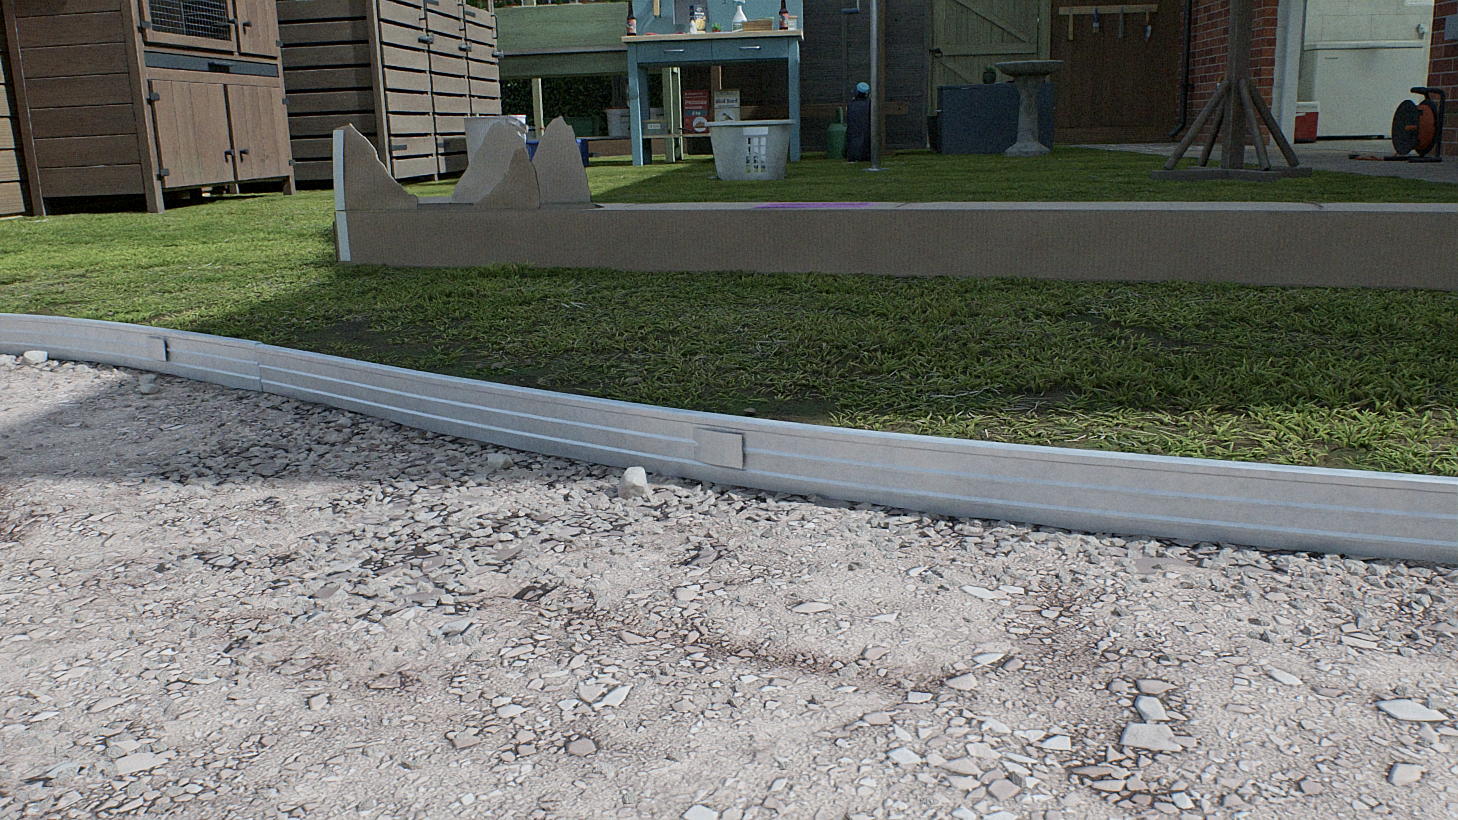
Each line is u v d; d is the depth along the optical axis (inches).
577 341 51.62
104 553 34.45
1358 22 411.02
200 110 180.60
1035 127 299.36
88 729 23.97
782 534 34.20
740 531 34.61
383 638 27.99
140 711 24.68
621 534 34.80
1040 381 41.09
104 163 169.03
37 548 35.04
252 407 52.53
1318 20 412.07
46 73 166.51
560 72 334.68
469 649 27.19
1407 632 26.39
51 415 53.01
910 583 30.29
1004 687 24.37
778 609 28.95
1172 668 25.21
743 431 37.99
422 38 237.74
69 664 27.03
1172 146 366.70
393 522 36.01
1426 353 44.55
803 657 26.56
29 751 23.01
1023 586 30.05
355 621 29.00
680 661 26.32
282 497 39.35
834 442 36.34
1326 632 26.69
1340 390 38.96
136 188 169.54
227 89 189.18
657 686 25.05
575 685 25.29
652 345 51.20
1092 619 28.01
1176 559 31.04
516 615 29.05
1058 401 38.99
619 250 79.61
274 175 205.54
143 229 136.84
